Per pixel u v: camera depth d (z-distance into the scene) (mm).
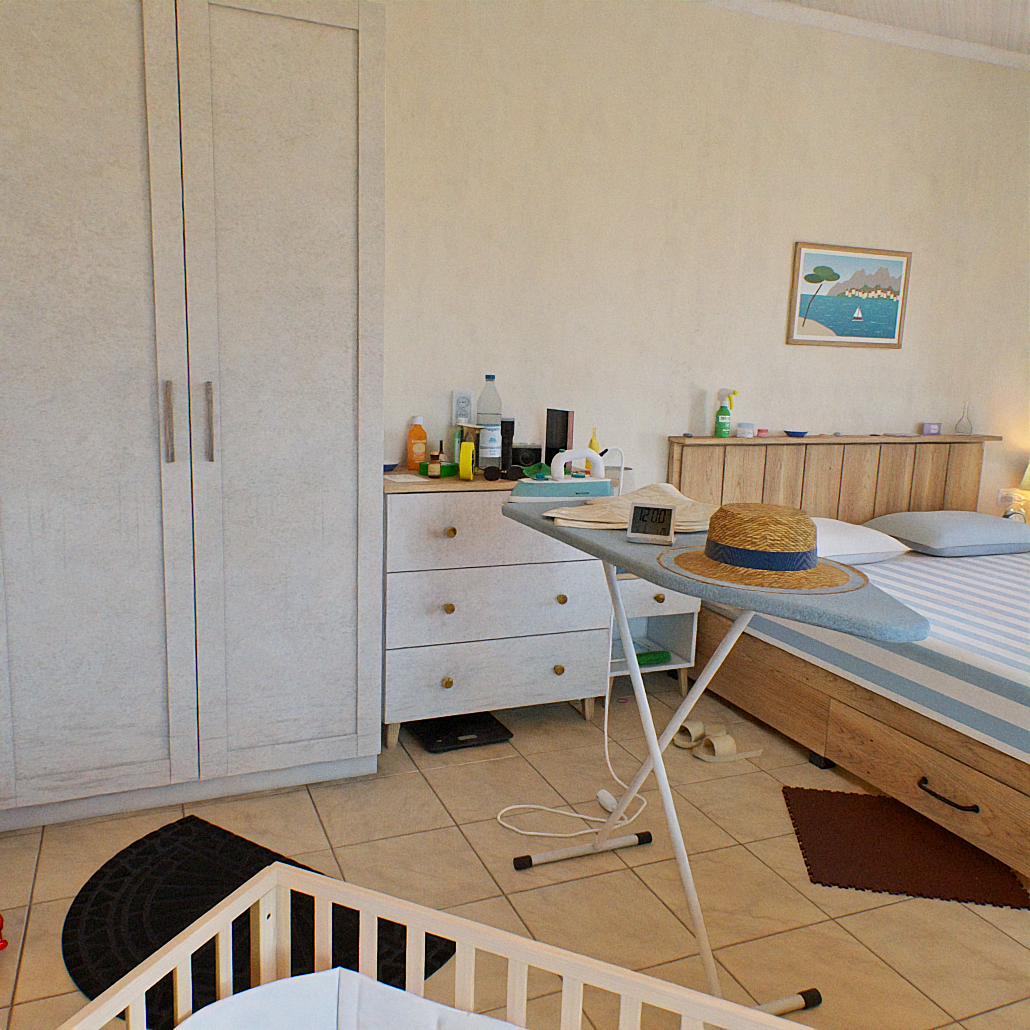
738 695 3182
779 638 2957
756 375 3643
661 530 1780
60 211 2098
